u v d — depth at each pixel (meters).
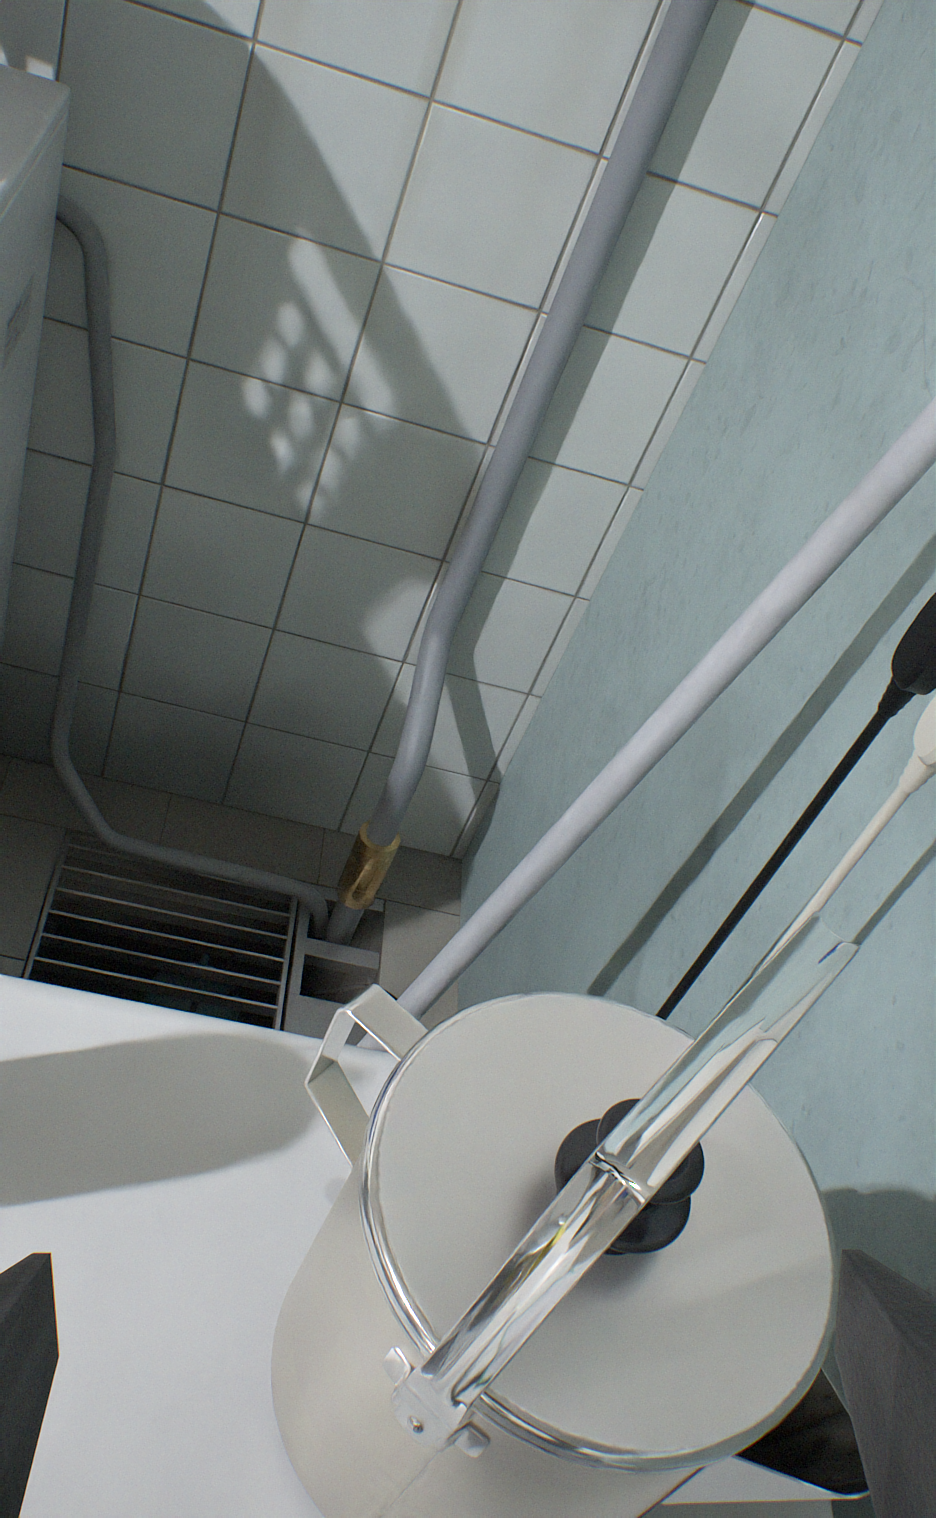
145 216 1.266
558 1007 0.451
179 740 1.723
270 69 1.174
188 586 1.557
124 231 1.276
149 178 1.241
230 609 1.578
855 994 0.797
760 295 1.247
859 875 0.826
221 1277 0.504
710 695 0.848
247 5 1.140
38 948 1.596
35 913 1.602
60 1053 0.546
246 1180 0.533
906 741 0.811
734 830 1.019
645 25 1.143
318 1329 0.430
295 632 1.599
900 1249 0.694
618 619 1.432
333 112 1.198
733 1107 0.446
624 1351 0.379
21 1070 0.536
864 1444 0.111
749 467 1.170
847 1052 0.790
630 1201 0.312
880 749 0.838
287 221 1.266
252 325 1.337
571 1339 0.376
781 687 1.000
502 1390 0.358
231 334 1.344
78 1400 0.461
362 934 1.812
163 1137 0.535
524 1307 0.335
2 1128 0.518
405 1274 0.372
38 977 1.737
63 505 1.486
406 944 1.736
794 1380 0.385
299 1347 0.448
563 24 1.144
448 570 1.499
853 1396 0.114
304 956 1.684
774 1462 0.421
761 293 1.246
